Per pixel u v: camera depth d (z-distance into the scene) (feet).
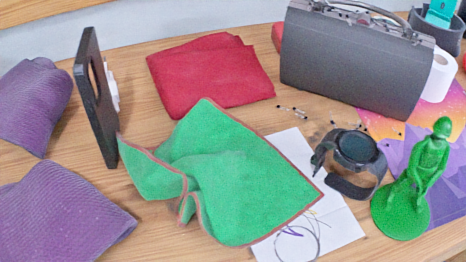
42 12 1.728
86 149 1.598
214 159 1.398
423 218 1.337
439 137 1.068
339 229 1.344
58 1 1.716
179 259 1.274
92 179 1.494
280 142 1.624
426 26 2.044
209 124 1.618
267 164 1.529
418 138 1.635
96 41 1.330
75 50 2.043
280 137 1.643
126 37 2.090
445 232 1.310
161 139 1.639
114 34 2.050
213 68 1.860
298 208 1.399
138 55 2.040
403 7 2.451
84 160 1.558
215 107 1.622
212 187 1.355
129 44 2.131
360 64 1.521
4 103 1.576
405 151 1.584
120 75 1.928
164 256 1.280
